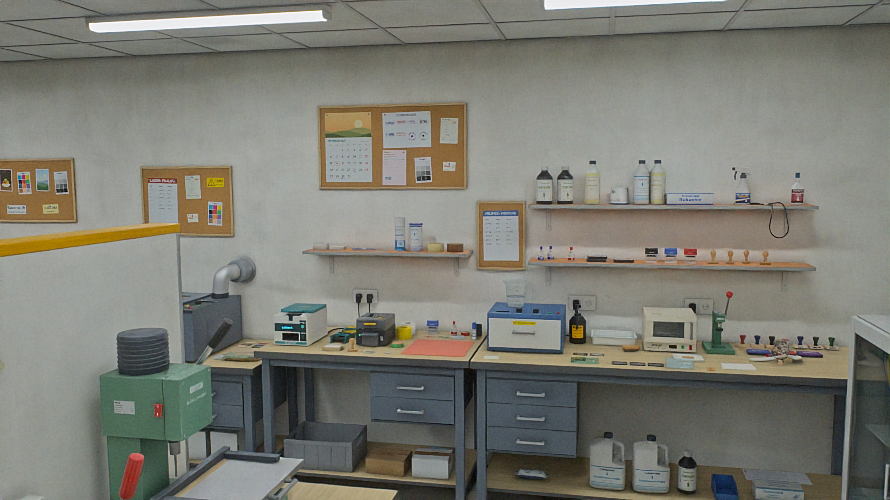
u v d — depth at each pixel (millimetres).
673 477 3968
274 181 4583
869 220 3906
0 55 4645
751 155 3995
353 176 4461
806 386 3437
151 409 1850
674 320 3842
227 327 1956
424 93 4331
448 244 4243
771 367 3570
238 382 4053
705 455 4208
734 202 4037
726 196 4042
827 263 3971
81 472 1905
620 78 4095
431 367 3808
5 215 5001
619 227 4178
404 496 4206
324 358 3885
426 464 3970
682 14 3536
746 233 4040
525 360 3731
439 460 3956
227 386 4054
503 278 4346
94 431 1952
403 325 4339
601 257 4056
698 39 3990
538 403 3702
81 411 1901
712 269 4097
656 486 3764
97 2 3249
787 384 3453
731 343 4080
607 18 3619
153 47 4390
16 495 1692
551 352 3856
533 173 4247
